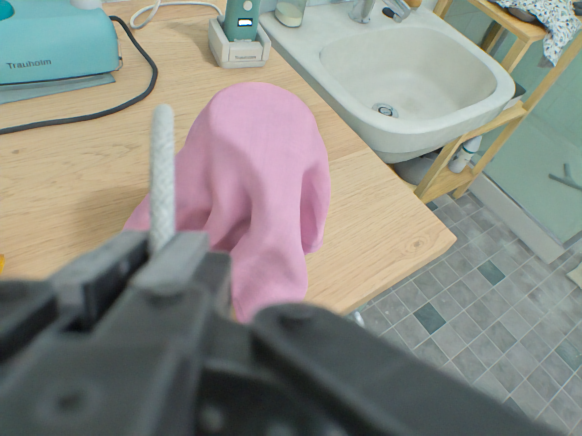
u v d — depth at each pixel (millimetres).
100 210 456
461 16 1381
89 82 566
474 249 1790
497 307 1631
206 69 646
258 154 279
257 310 56
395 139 756
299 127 297
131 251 84
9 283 58
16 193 445
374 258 499
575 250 1928
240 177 291
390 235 527
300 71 817
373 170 592
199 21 723
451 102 1062
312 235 399
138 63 619
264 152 280
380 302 1527
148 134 538
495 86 942
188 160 304
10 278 59
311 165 329
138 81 595
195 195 324
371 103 1021
